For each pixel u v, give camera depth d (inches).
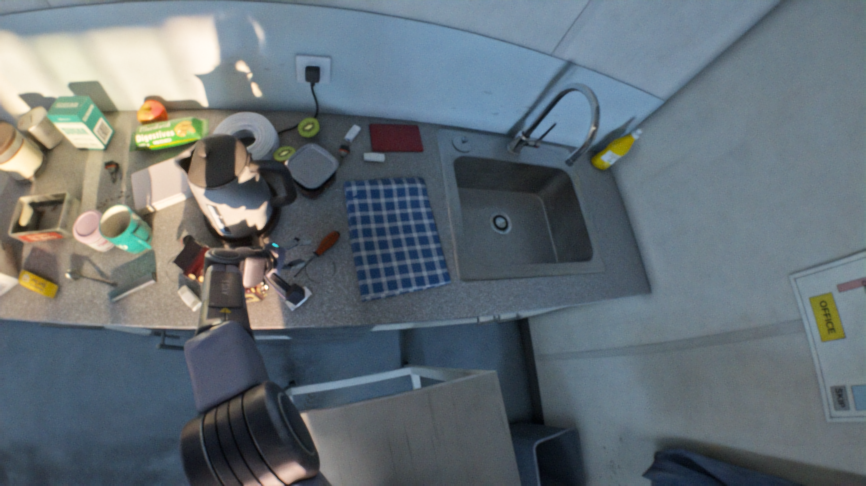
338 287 26.26
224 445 6.08
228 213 20.71
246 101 29.02
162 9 17.70
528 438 47.05
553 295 32.44
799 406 18.66
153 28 18.85
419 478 20.87
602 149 44.88
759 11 20.47
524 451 45.98
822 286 18.20
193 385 7.64
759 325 23.80
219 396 7.44
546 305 31.70
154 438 39.61
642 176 39.24
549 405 56.95
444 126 37.17
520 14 23.73
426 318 27.50
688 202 32.59
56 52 17.05
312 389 45.10
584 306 50.19
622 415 40.04
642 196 39.37
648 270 38.34
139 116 23.62
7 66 15.79
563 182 42.02
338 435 20.61
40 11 13.54
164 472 37.96
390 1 21.83
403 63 27.88
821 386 17.09
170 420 41.80
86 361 39.73
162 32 19.46
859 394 13.94
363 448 20.73
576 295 33.39
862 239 15.17
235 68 24.93
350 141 32.17
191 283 22.44
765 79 22.23
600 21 24.16
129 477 35.36
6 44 14.17
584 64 29.29
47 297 17.46
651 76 30.61
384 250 28.56
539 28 25.13
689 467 26.41
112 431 37.26
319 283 25.89
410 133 34.69
